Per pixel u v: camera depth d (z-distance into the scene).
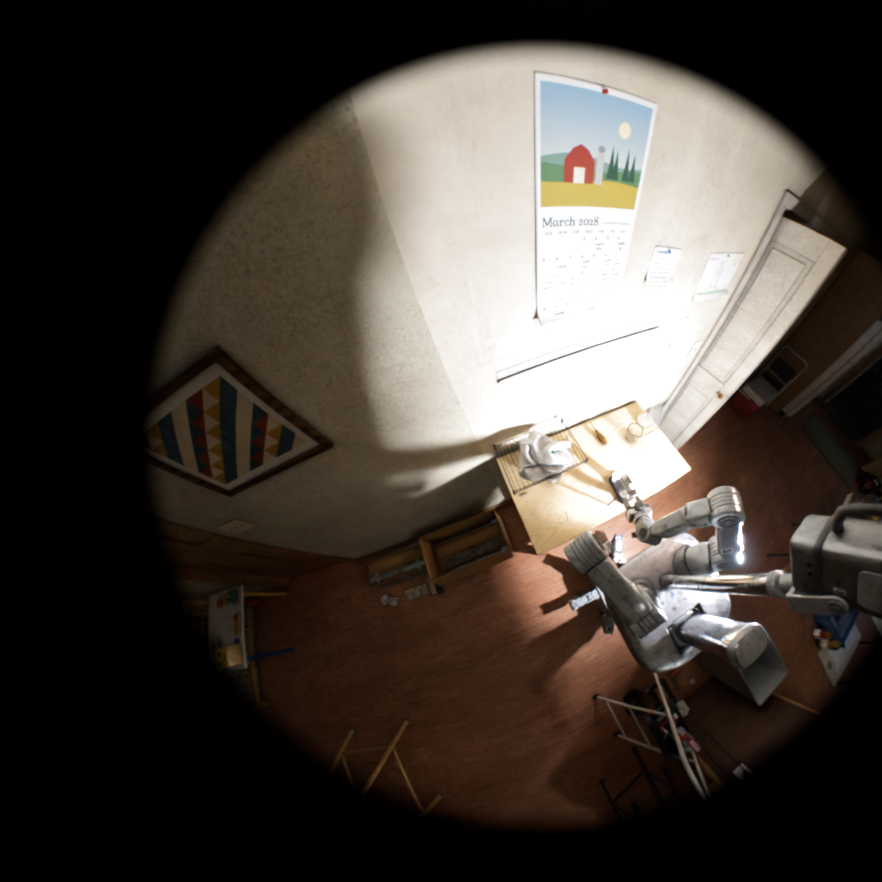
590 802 0.683
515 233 0.408
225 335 0.253
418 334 0.507
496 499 1.731
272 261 0.231
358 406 0.574
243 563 0.944
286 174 0.154
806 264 0.564
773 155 0.324
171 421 0.251
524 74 0.165
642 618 0.534
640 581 0.727
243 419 0.383
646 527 0.707
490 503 1.748
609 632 1.211
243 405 0.363
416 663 1.229
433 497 1.248
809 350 1.779
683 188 0.405
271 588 1.295
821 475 1.959
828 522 0.223
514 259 0.458
